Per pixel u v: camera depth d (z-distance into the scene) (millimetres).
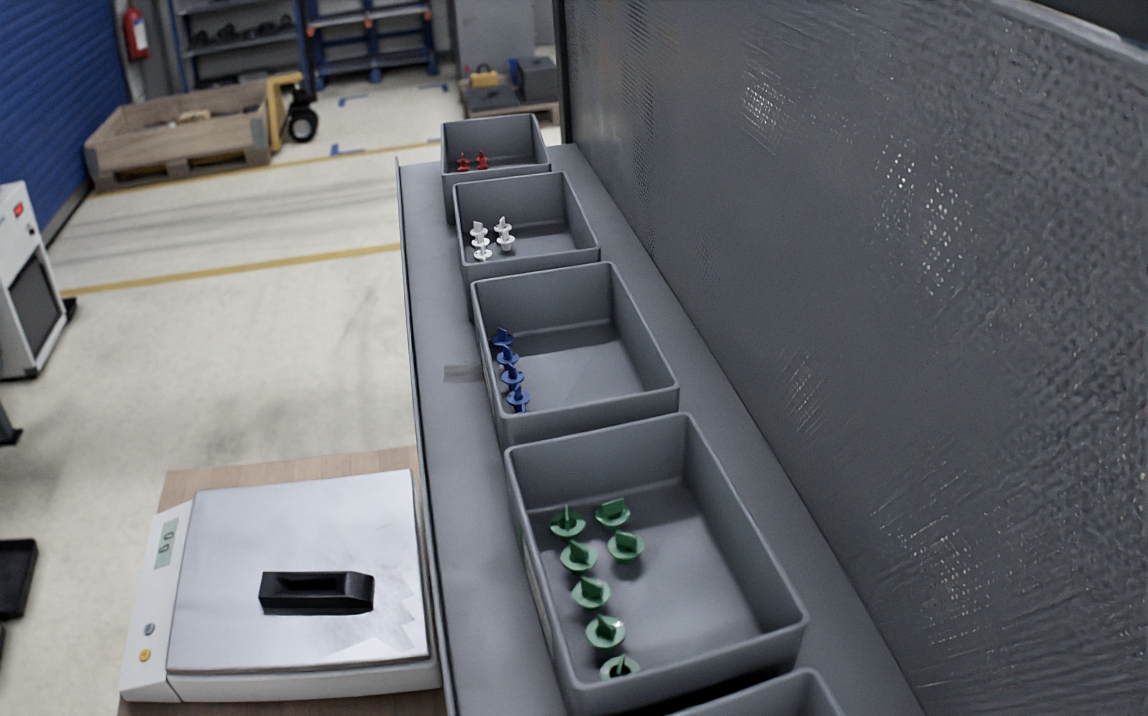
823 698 247
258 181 4553
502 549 396
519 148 875
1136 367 164
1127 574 172
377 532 881
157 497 2237
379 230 3835
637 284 626
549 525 406
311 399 2680
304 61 6090
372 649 728
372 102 5752
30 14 3880
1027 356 216
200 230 4005
